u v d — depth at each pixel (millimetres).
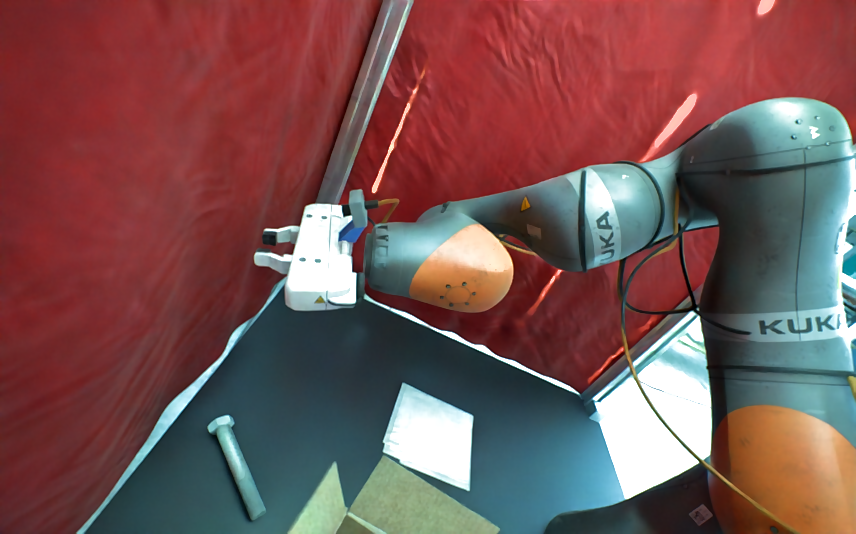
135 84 217
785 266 404
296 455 586
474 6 640
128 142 232
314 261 458
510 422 855
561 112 705
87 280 251
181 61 250
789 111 385
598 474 853
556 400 996
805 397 397
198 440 541
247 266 579
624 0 611
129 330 332
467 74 690
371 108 711
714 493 451
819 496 366
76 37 174
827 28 604
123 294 298
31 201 192
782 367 411
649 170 493
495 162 770
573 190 463
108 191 233
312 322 818
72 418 309
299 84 469
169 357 477
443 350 945
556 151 745
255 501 497
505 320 983
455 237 493
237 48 321
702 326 500
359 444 648
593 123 718
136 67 213
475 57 675
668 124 697
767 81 650
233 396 613
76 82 183
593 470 856
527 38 652
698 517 526
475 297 506
